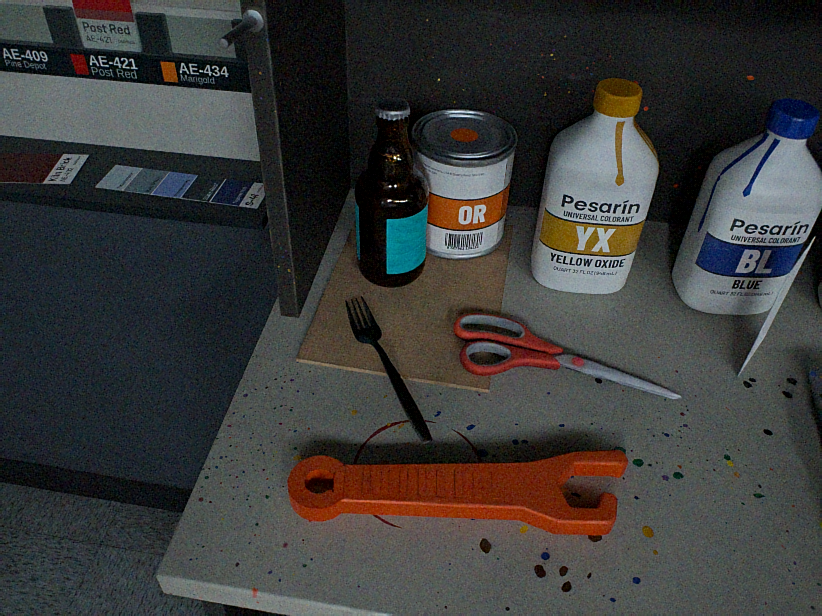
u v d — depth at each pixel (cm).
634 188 64.0
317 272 74.7
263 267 101.7
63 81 84.6
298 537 52.4
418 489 53.2
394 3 70.7
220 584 49.5
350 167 84.5
